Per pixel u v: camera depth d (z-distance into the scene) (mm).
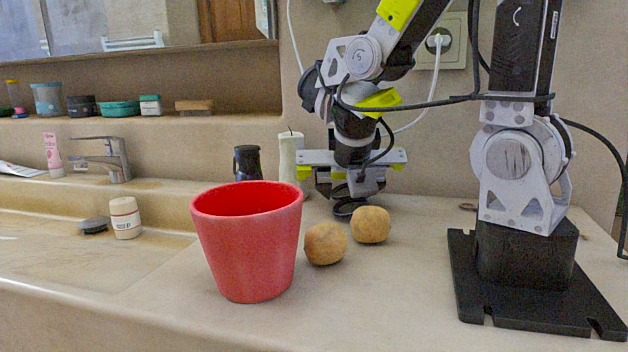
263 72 796
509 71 306
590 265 385
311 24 599
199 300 351
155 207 705
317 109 480
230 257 318
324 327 308
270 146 686
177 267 414
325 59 438
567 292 324
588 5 478
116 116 807
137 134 776
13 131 897
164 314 331
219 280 341
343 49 595
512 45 300
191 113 775
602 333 277
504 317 296
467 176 591
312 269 401
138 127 770
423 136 595
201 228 318
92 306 351
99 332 356
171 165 770
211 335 309
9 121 897
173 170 772
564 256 316
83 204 767
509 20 297
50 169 814
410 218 529
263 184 399
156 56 868
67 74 970
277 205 396
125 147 767
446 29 530
